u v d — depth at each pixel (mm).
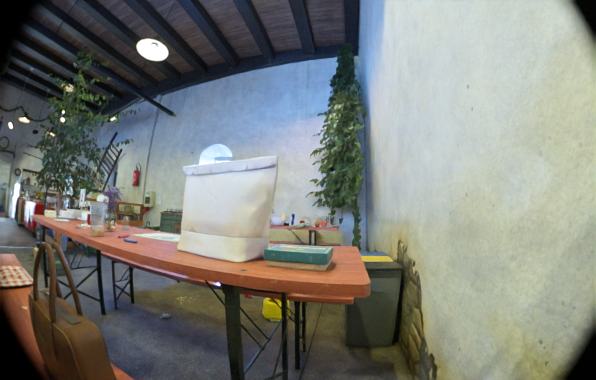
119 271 2197
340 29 3716
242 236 580
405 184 1333
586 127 157
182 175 4562
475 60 464
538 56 232
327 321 1596
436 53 710
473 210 549
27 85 3150
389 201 1837
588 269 141
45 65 2947
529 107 294
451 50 588
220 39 3724
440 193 798
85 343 191
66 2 1714
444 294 690
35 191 4358
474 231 538
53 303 191
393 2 1128
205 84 4889
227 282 442
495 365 304
